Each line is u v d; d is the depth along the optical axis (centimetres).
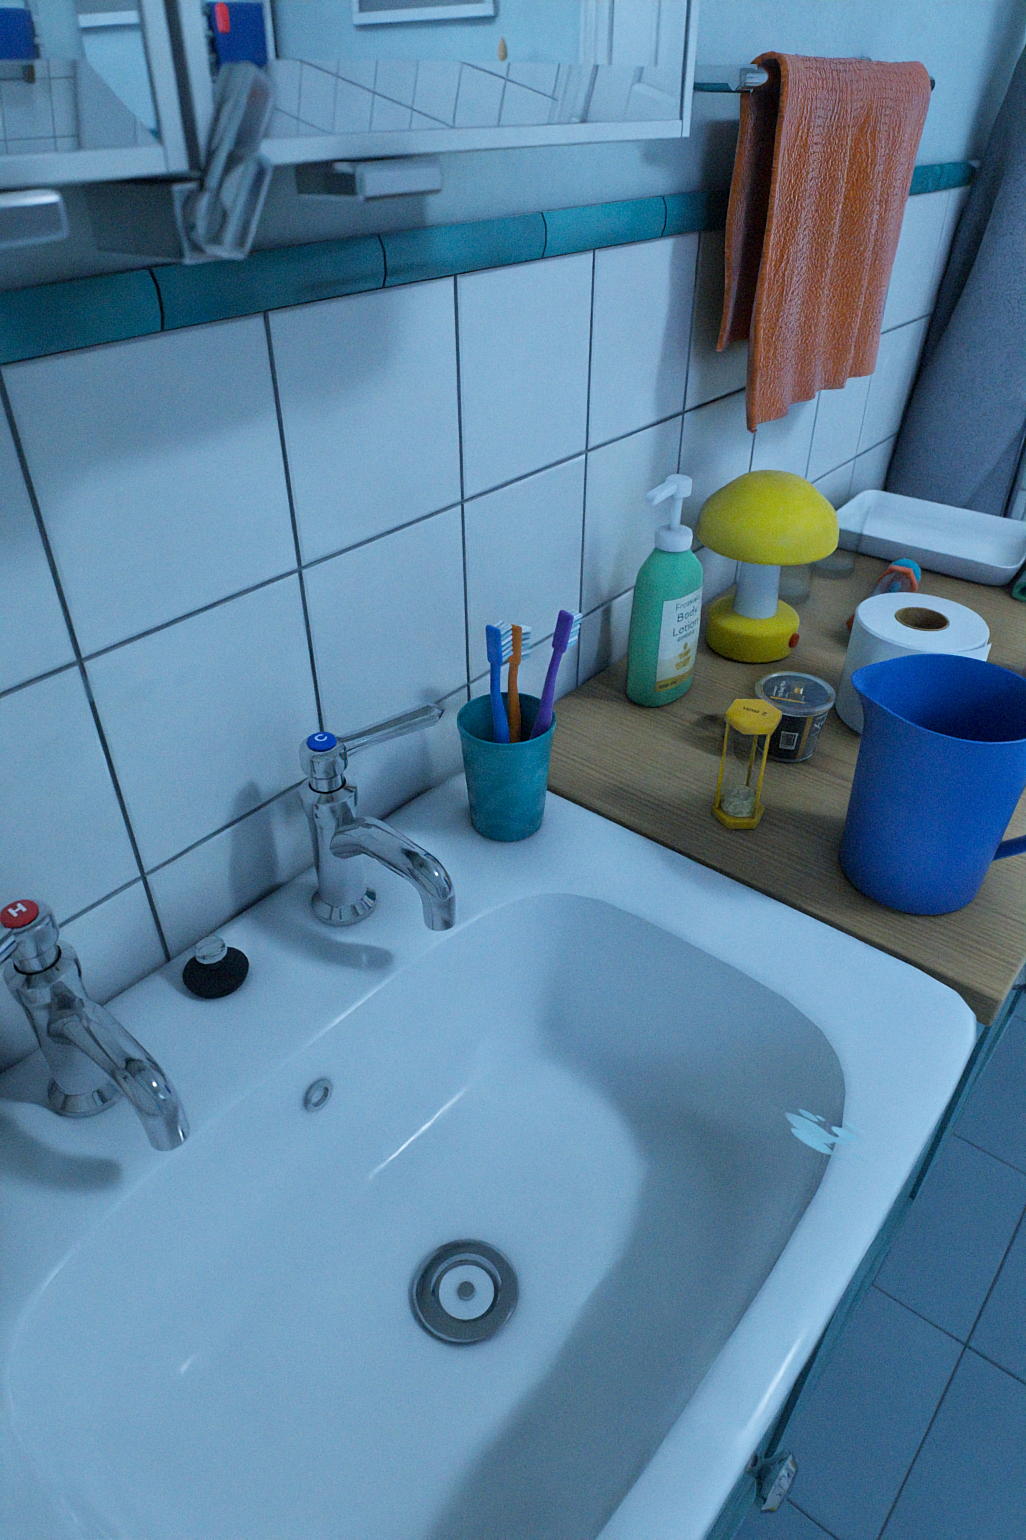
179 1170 53.4
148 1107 46.1
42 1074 56.7
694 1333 56.8
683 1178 65.7
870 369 98.9
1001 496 138.2
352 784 62.6
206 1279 57.3
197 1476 50.9
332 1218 63.1
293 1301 59.2
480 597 76.5
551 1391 55.1
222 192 29.9
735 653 95.7
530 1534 49.0
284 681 63.7
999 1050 161.6
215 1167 55.7
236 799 64.3
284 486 57.8
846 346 92.6
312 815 61.9
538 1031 74.1
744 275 81.4
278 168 50.4
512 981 72.4
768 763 82.2
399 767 76.6
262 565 58.8
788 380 86.8
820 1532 106.9
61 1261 47.8
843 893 69.1
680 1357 55.7
